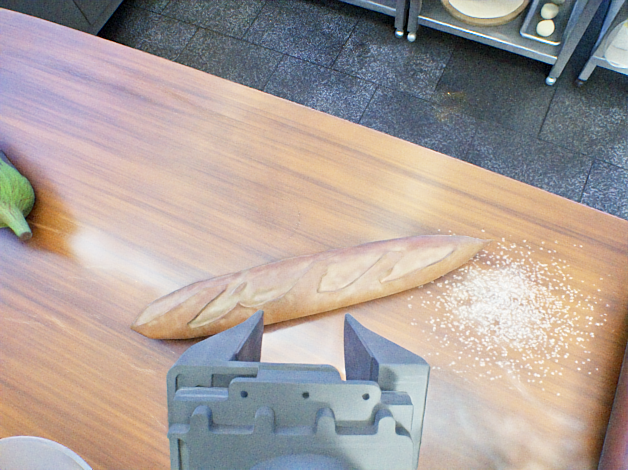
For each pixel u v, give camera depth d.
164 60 0.451
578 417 0.324
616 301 0.347
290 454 0.126
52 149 0.428
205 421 0.120
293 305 0.334
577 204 0.373
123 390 0.353
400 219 0.380
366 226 0.380
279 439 0.124
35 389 0.358
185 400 0.124
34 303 0.381
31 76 0.458
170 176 0.409
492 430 0.325
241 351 0.156
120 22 1.595
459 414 0.330
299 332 0.357
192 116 0.427
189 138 0.420
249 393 0.125
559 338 0.341
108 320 0.371
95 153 0.422
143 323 0.335
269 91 1.453
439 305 0.356
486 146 1.337
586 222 0.368
